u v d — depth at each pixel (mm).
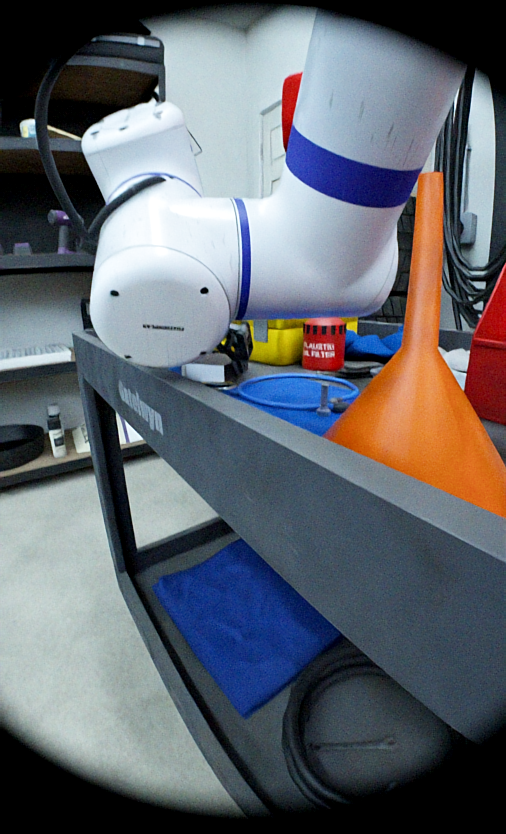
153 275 211
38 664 840
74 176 1785
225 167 2250
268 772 497
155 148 277
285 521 180
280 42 1796
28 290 1838
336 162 206
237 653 706
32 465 1669
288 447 166
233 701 606
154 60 1428
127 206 249
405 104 171
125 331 240
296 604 809
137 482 1778
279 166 2062
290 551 181
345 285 285
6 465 1597
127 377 386
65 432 2080
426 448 189
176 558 1003
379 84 165
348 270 271
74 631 953
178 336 253
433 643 116
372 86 167
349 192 218
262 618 792
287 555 184
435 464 186
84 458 1762
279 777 488
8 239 1700
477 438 195
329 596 161
